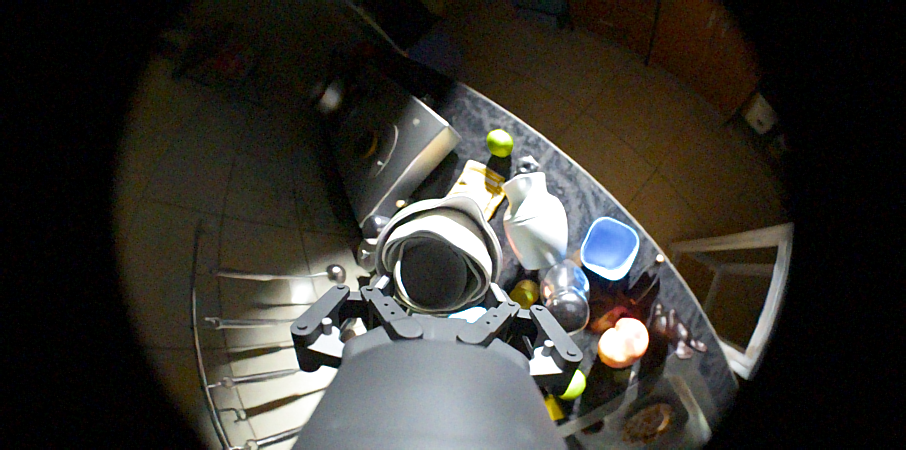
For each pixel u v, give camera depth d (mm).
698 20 299
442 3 1980
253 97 657
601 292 326
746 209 468
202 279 195
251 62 462
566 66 1248
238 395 129
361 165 586
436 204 158
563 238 288
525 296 346
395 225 175
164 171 184
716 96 512
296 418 171
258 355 206
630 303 291
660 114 870
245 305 246
